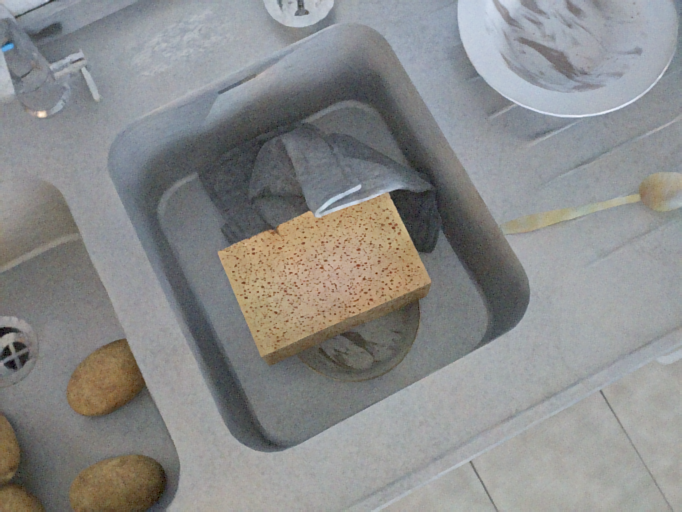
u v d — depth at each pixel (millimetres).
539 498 1583
